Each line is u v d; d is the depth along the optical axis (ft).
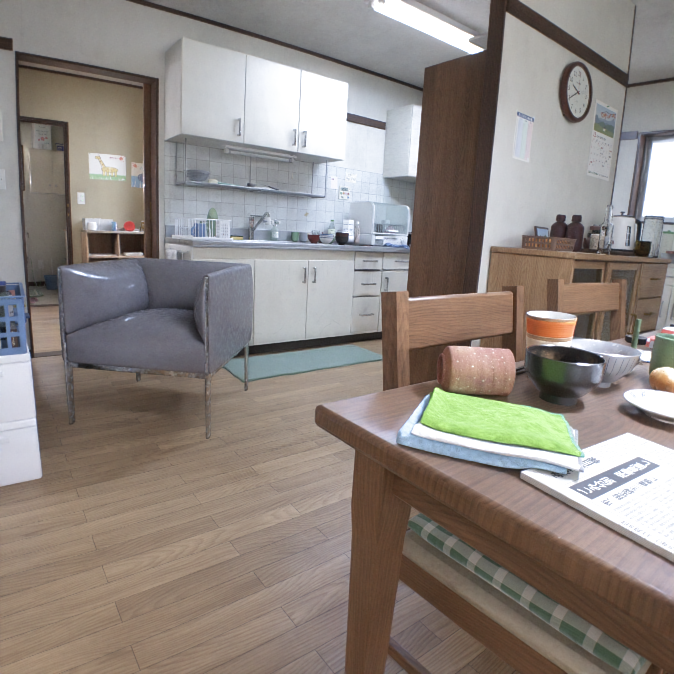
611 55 8.238
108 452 6.046
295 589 3.908
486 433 1.589
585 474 1.416
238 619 3.549
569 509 1.260
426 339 2.587
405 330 2.442
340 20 10.324
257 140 10.738
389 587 2.053
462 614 2.213
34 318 13.788
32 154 18.817
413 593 3.931
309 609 3.698
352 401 2.015
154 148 10.606
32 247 20.067
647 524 1.158
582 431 1.811
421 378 8.456
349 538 4.636
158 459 5.965
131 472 5.600
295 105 11.122
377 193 14.706
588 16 7.543
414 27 10.444
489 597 2.078
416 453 1.560
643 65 11.316
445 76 7.419
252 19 10.475
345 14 10.008
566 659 1.771
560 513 1.240
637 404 2.058
